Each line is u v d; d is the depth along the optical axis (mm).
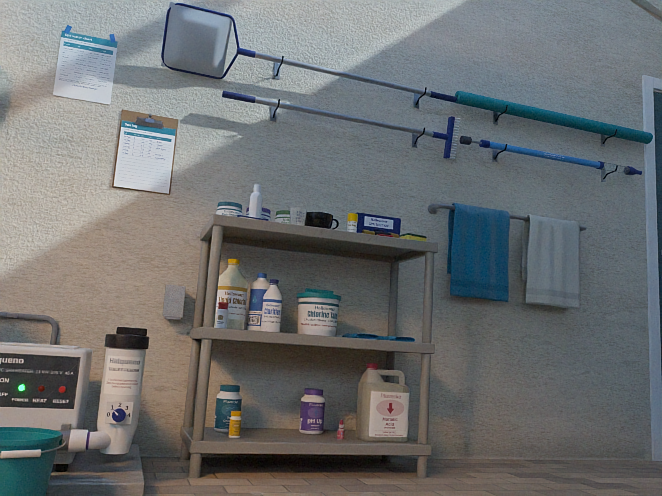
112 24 2510
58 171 2362
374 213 2776
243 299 2278
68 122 2400
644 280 3234
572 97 3250
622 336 3135
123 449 1753
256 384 2494
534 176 3096
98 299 2344
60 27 2441
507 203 3019
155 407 2356
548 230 2946
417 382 2727
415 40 2979
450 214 2856
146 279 2412
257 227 2176
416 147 2893
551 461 2844
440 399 2752
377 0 2940
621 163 3296
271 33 2735
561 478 2422
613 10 3436
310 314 2317
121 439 1744
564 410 2958
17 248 2277
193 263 2480
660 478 2571
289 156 2681
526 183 3074
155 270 2428
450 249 2826
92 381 2297
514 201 3035
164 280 2434
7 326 2230
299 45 2772
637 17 3489
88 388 2289
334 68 2813
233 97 2558
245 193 2592
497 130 3062
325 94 2780
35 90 2376
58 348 1802
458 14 3084
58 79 2407
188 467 2165
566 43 3289
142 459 2257
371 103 2850
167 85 2549
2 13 2377
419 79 2955
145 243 2430
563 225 2987
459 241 2776
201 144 2560
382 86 2882
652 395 3124
